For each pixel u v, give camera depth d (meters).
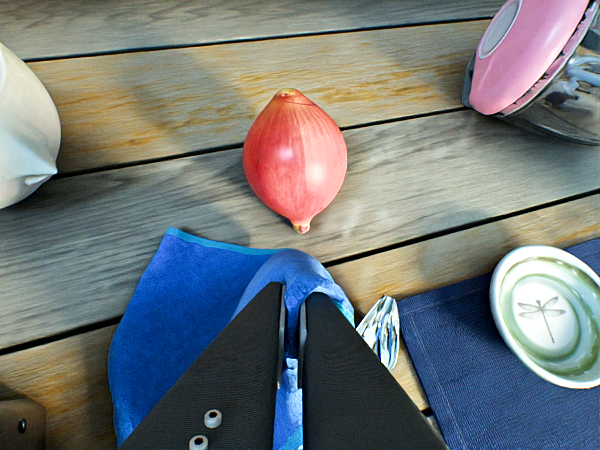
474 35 0.422
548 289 0.292
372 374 0.076
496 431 0.252
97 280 0.252
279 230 0.288
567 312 0.287
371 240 0.298
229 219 0.285
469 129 0.363
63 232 0.261
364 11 0.408
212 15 0.368
